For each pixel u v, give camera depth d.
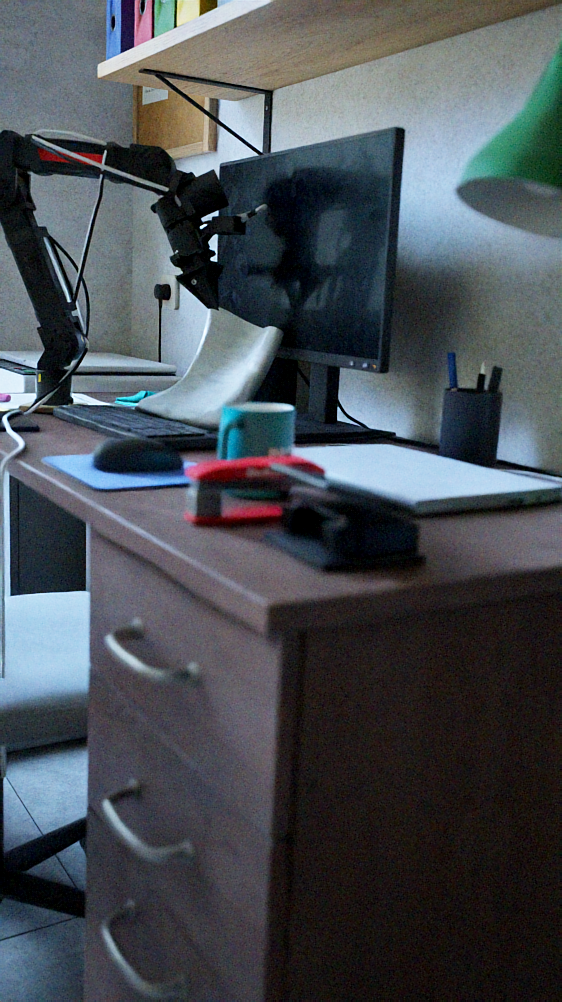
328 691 0.755
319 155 1.452
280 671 0.730
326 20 1.406
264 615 0.703
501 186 0.921
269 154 1.581
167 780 0.925
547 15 1.307
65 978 1.389
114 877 1.068
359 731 0.780
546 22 1.310
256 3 1.363
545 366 1.348
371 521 0.818
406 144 1.571
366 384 1.705
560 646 0.883
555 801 0.924
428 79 1.516
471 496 1.040
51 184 2.404
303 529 0.866
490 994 0.932
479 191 0.915
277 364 1.869
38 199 2.395
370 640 0.766
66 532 2.102
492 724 0.858
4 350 2.427
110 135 2.454
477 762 0.858
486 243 1.430
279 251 1.574
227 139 2.072
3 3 2.269
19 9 2.288
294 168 1.517
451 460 1.259
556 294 1.323
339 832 0.791
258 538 0.886
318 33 1.476
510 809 0.893
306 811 0.768
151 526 0.911
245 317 1.693
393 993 0.862
